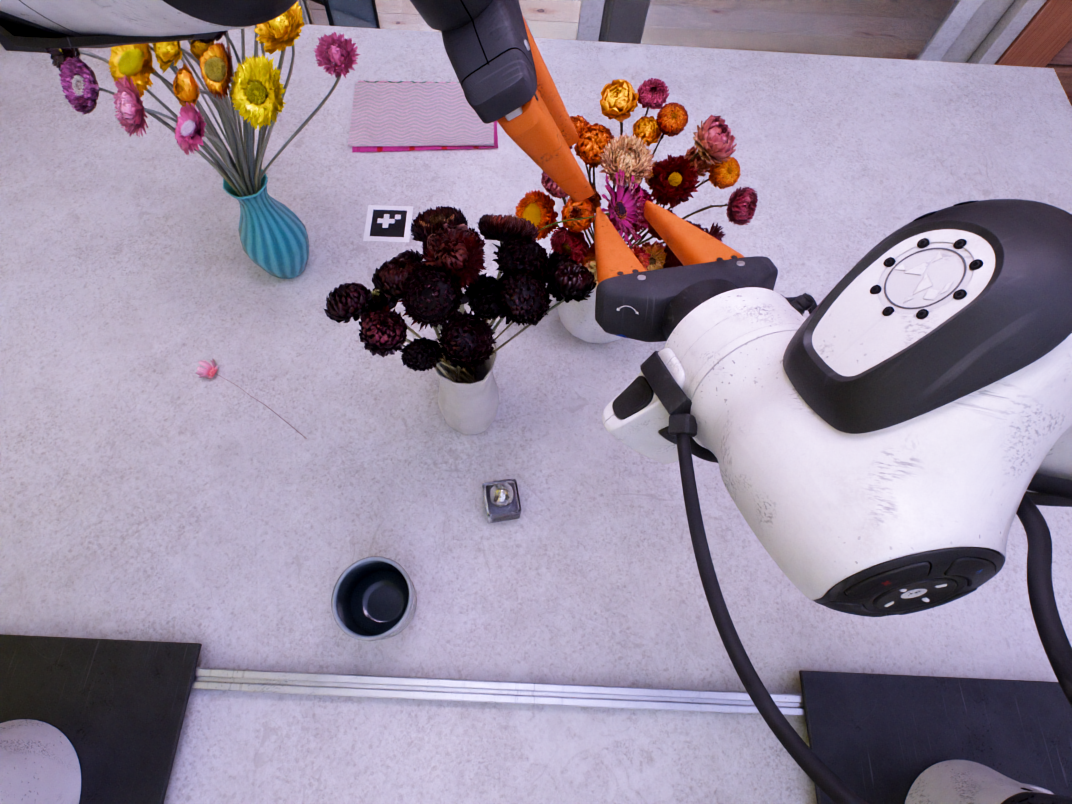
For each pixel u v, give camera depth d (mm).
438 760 593
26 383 743
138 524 677
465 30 318
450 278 435
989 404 217
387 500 698
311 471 709
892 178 932
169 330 781
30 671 590
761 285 399
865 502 232
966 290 216
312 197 879
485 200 887
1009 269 208
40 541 666
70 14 233
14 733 541
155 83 965
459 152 925
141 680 589
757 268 400
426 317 442
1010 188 932
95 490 692
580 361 782
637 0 1120
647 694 605
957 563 221
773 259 860
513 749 599
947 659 647
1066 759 588
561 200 892
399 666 626
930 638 655
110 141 911
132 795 551
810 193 914
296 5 491
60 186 872
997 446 218
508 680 624
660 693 605
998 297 208
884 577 227
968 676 640
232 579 656
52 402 734
